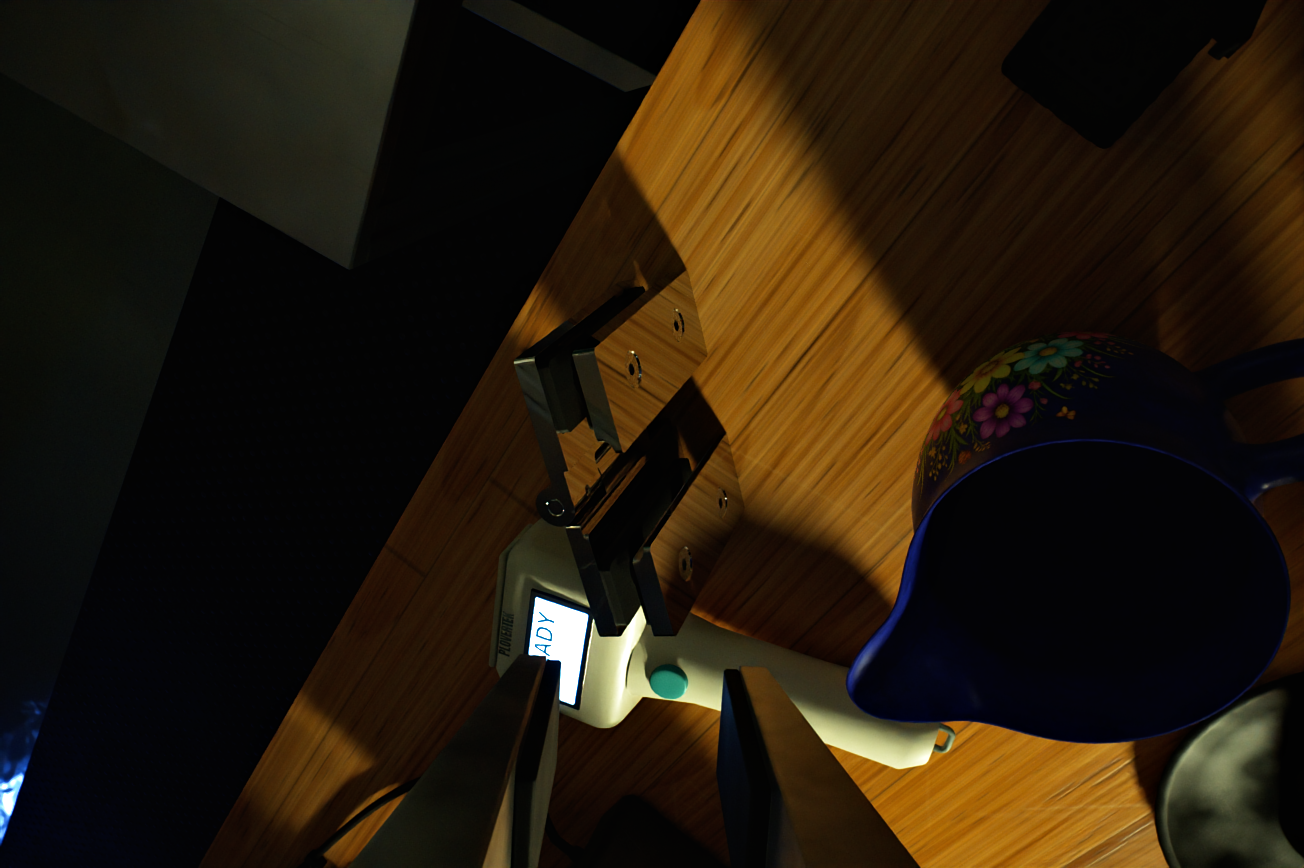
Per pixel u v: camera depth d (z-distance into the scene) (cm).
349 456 176.1
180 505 196.8
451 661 52.6
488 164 72.6
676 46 35.5
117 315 181.3
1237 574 29.3
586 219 39.4
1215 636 27.5
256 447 183.0
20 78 62.9
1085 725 28.0
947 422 29.9
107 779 249.0
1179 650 28.7
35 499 212.0
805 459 40.6
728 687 12.0
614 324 33.0
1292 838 39.6
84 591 219.8
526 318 42.2
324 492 181.9
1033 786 43.5
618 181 38.3
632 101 102.6
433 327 158.5
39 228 178.8
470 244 149.9
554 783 53.8
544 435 32.6
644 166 37.7
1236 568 29.6
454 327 157.2
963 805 45.2
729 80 35.3
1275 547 23.9
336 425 174.1
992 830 45.2
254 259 164.9
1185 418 26.4
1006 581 34.7
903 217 35.3
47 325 188.6
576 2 129.5
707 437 41.7
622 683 43.1
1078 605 33.8
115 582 214.2
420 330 159.6
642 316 34.3
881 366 37.8
